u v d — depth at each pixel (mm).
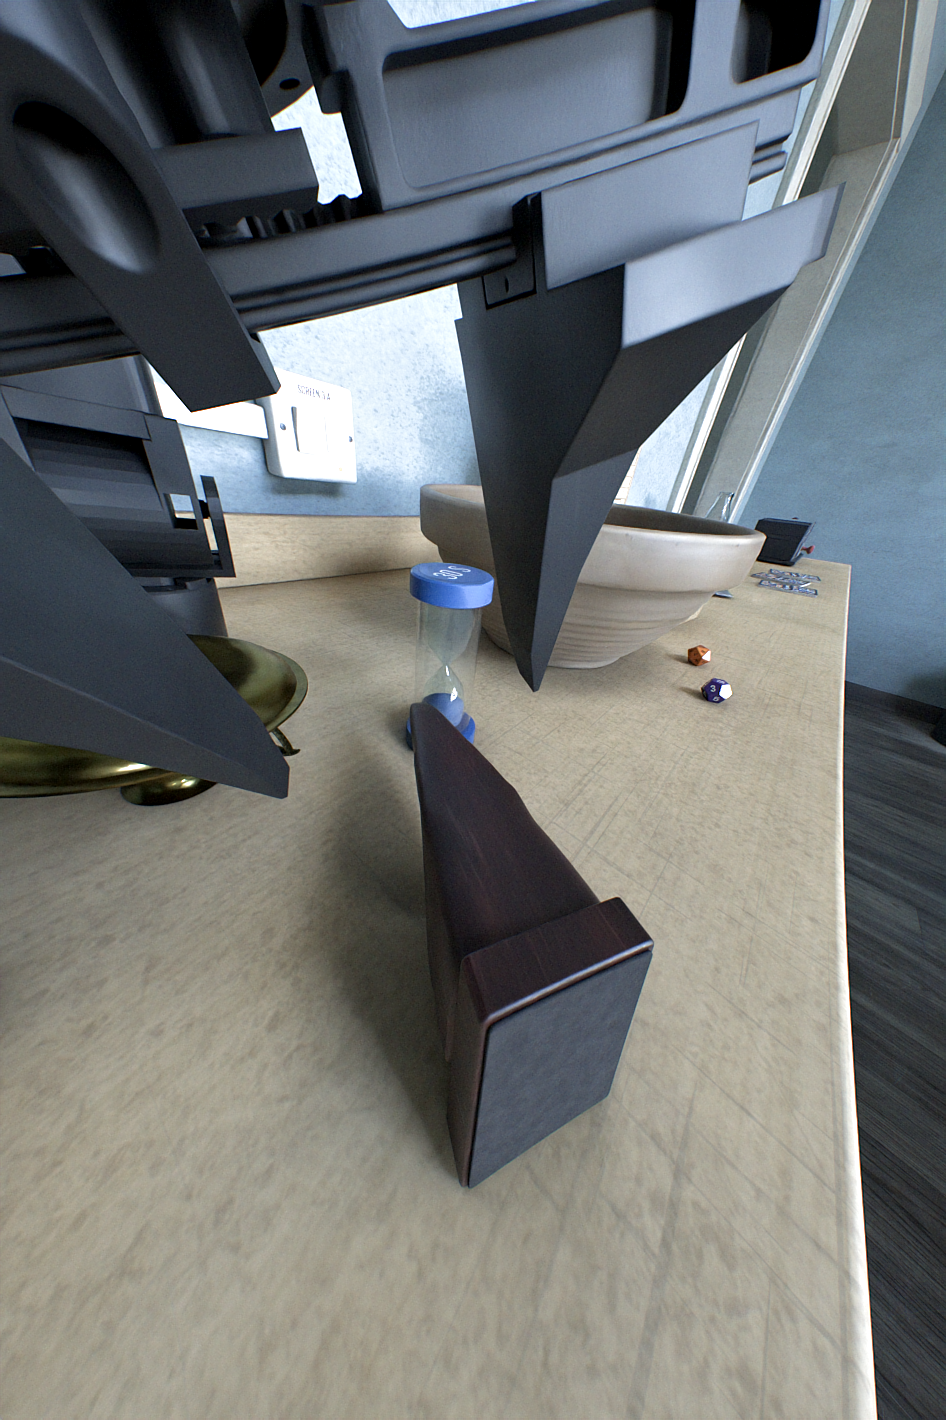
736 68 63
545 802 211
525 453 74
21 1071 114
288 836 176
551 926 95
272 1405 83
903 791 1818
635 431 64
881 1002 1056
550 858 118
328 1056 119
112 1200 99
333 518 480
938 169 1934
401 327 488
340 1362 86
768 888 186
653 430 66
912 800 1772
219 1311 89
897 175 1994
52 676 61
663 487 1364
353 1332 89
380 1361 87
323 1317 90
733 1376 91
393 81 51
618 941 94
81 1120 108
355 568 527
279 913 149
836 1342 97
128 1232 96
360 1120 110
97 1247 94
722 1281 100
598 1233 102
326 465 443
